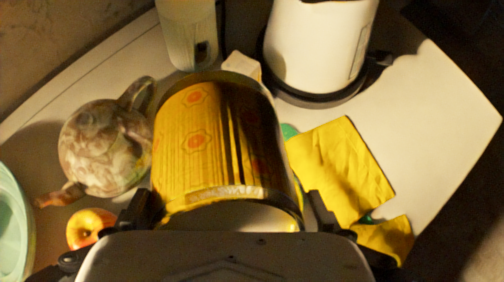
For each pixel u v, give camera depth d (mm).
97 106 470
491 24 1828
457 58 1714
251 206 192
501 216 1420
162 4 473
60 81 612
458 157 567
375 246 491
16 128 581
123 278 115
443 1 1671
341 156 564
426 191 547
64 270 148
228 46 635
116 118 466
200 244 134
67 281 145
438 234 1404
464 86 616
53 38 569
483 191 1465
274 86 582
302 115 590
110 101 500
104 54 631
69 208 534
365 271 122
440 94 608
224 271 121
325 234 142
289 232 143
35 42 544
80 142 448
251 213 197
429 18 1801
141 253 128
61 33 575
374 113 593
